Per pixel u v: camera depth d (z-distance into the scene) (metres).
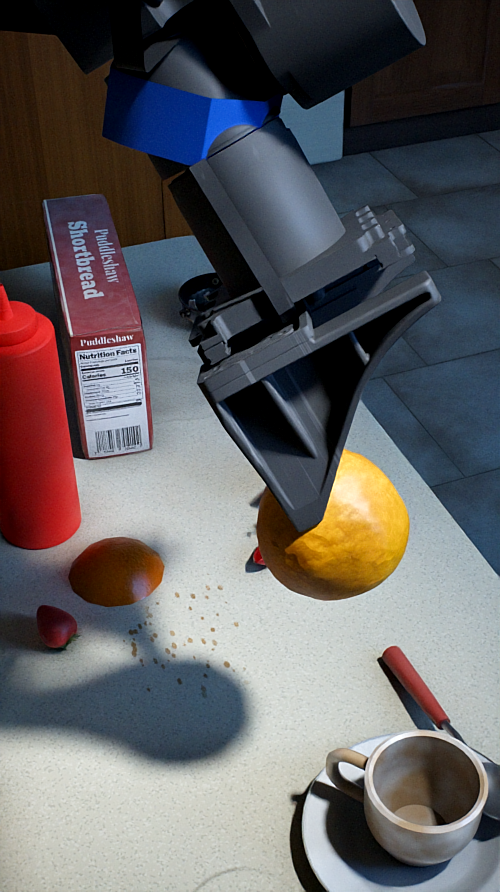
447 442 2.050
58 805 0.601
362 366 0.454
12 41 1.149
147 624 0.702
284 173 0.450
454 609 0.710
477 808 0.532
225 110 0.434
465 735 0.635
